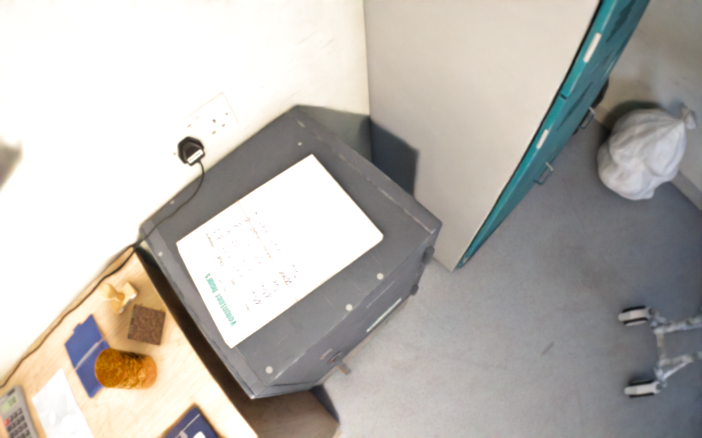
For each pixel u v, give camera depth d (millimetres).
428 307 1251
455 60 572
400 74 724
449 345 1184
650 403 970
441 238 1153
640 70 1179
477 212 868
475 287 1265
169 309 584
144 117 489
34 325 545
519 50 453
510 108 551
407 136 885
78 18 313
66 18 301
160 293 602
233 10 470
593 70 494
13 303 476
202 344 629
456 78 604
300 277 537
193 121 558
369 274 543
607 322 1140
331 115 846
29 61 298
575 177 1427
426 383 1135
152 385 516
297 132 680
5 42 258
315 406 1028
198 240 580
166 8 393
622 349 1085
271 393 555
